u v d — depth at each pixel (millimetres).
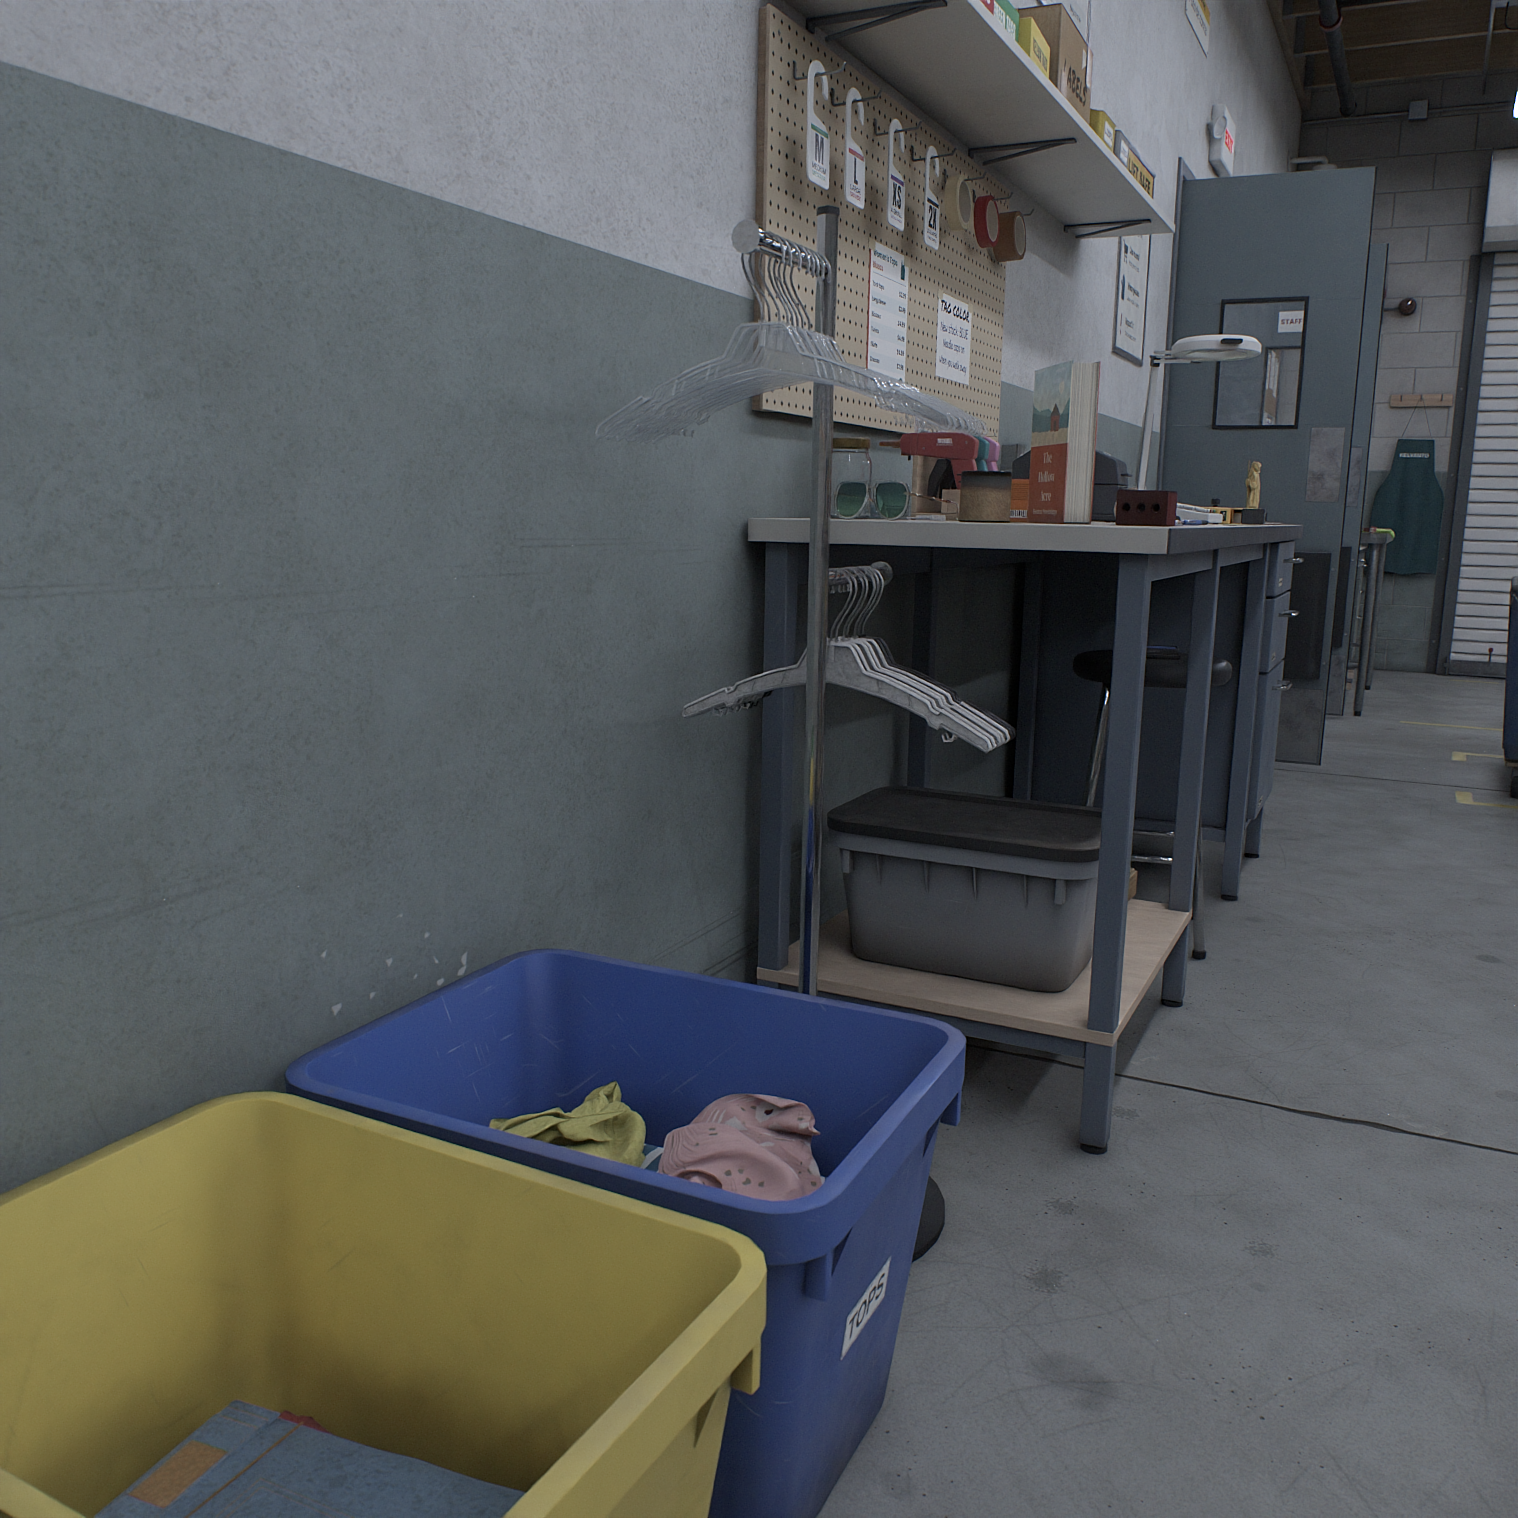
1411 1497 1240
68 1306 1009
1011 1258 1640
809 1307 1041
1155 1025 2402
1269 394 7665
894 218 2216
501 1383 1046
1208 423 4831
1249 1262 1638
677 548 1820
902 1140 1139
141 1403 1067
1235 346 2903
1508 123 7414
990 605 3158
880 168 2253
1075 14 3295
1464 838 3861
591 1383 1004
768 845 2073
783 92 1911
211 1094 1182
